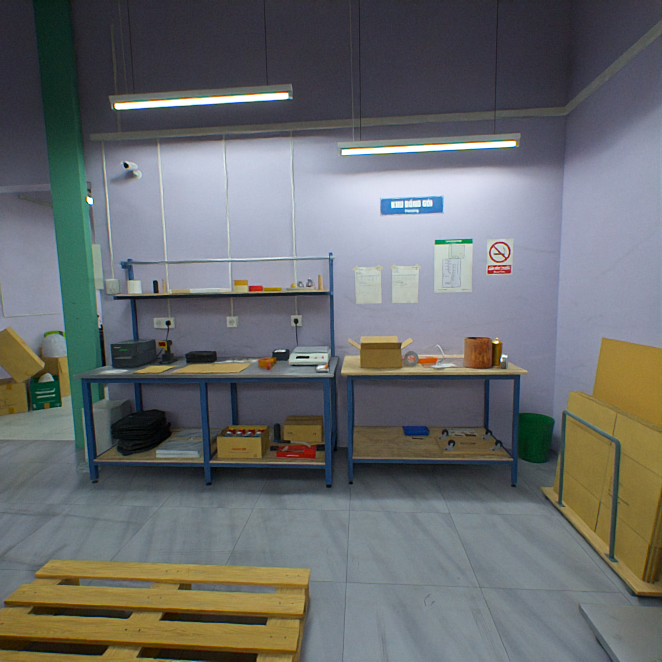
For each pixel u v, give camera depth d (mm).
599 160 2576
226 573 1696
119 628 1427
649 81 2127
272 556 2009
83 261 3304
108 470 3048
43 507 2528
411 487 2682
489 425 3289
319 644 1501
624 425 1922
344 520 2312
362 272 3230
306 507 2461
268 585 1636
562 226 3054
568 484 2343
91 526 2307
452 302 3201
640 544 1747
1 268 5233
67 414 4540
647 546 1706
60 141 3206
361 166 3138
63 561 1796
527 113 2972
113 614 1664
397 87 3051
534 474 2831
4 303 5271
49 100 3175
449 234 3143
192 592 1592
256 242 3271
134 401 3516
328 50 3061
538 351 3190
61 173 3235
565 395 3041
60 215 3275
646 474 1752
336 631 1557
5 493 2722
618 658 1314
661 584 1699
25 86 3278
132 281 3147
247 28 3089
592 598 1694
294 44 3075
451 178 3095
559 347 3123
